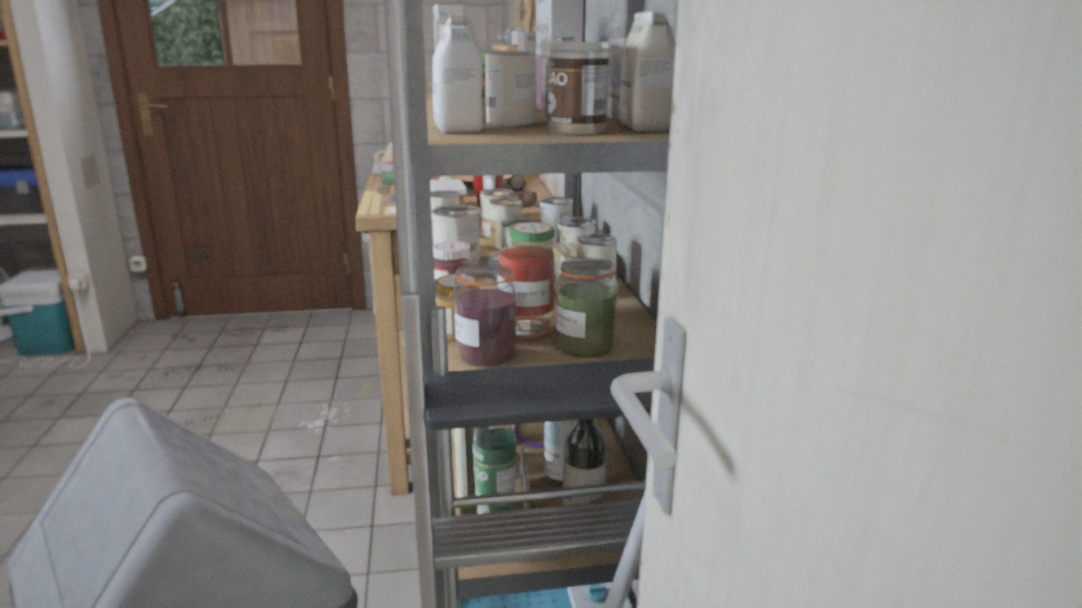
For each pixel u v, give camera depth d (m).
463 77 0.990
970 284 0.300
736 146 0.504
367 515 2.120
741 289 0.510
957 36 0.298
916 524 0.342
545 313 1.170
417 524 0.981
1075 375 0.253
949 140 0.307
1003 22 0.274
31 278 3.129
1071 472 0.257
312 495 2.210
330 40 3.250
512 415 0.939
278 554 0.866
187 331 3.422
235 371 3.020
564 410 0.950
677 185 0.616
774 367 0.471
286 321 3.551
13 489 2.211
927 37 0.315
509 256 1.154
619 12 1.428
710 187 0.551
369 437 2.533
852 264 0.381
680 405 0.641
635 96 1.022
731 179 0.515
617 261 1.544
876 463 0.370
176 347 3.246
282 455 2.419
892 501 0.359
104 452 0.939
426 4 3.265
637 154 0.970
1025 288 0.273
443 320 0.977
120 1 3.060
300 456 2.414
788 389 0.455
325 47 3.259
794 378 0.447
